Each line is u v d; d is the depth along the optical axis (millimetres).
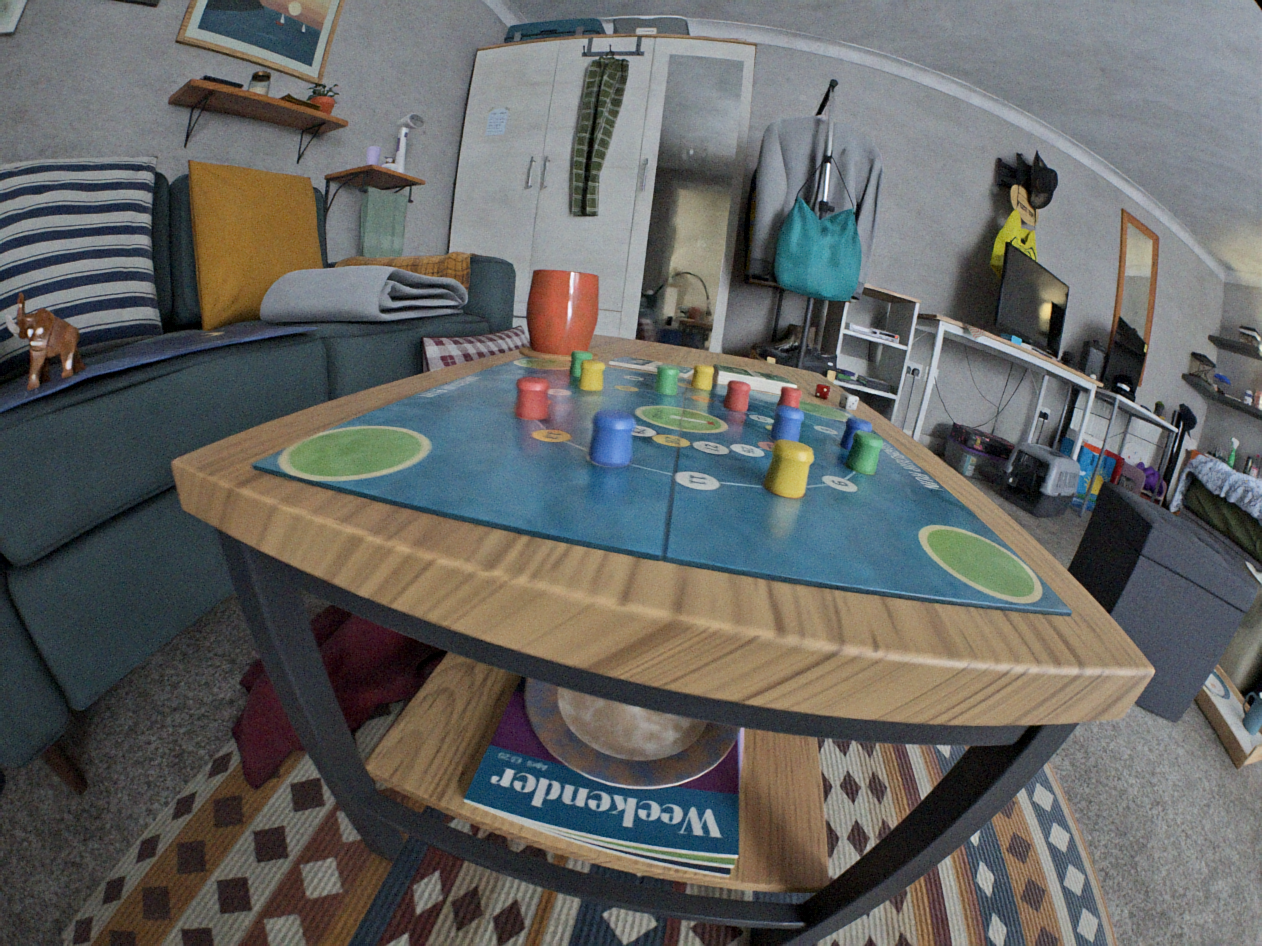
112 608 288
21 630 160
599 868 364
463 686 404
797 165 1347
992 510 218
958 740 127
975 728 124
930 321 1745
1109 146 1035
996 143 1537
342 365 630
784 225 1338
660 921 310
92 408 243
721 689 118
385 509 144
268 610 191
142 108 436
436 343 793
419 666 592
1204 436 1464
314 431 207
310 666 226
